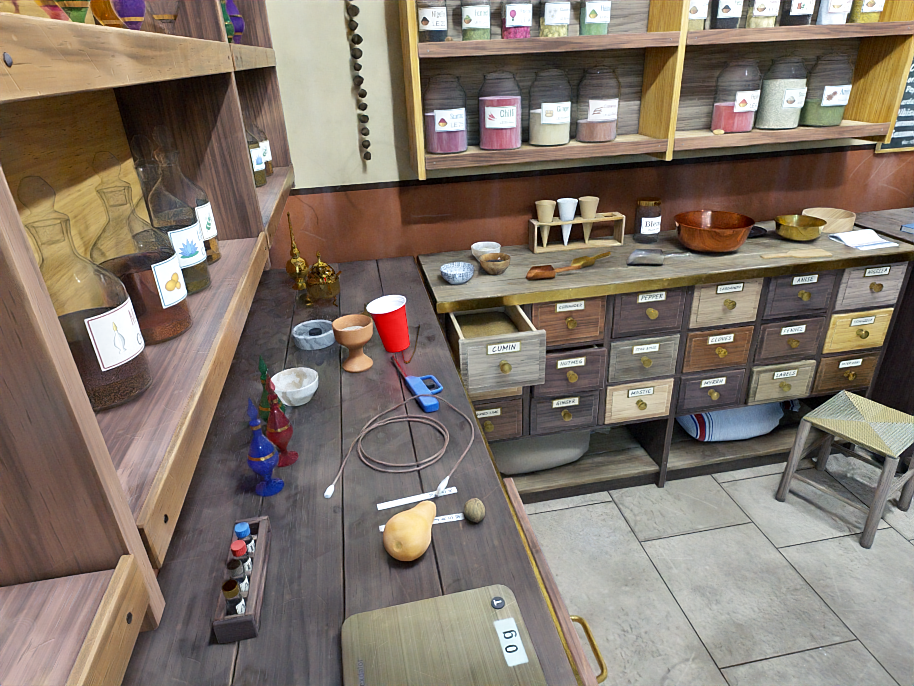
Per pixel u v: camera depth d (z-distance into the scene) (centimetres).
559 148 180.6
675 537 199.4
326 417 117.6
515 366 159.7
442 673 66.2
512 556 83.3
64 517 32.7
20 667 29.0
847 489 217.4
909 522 200.9
